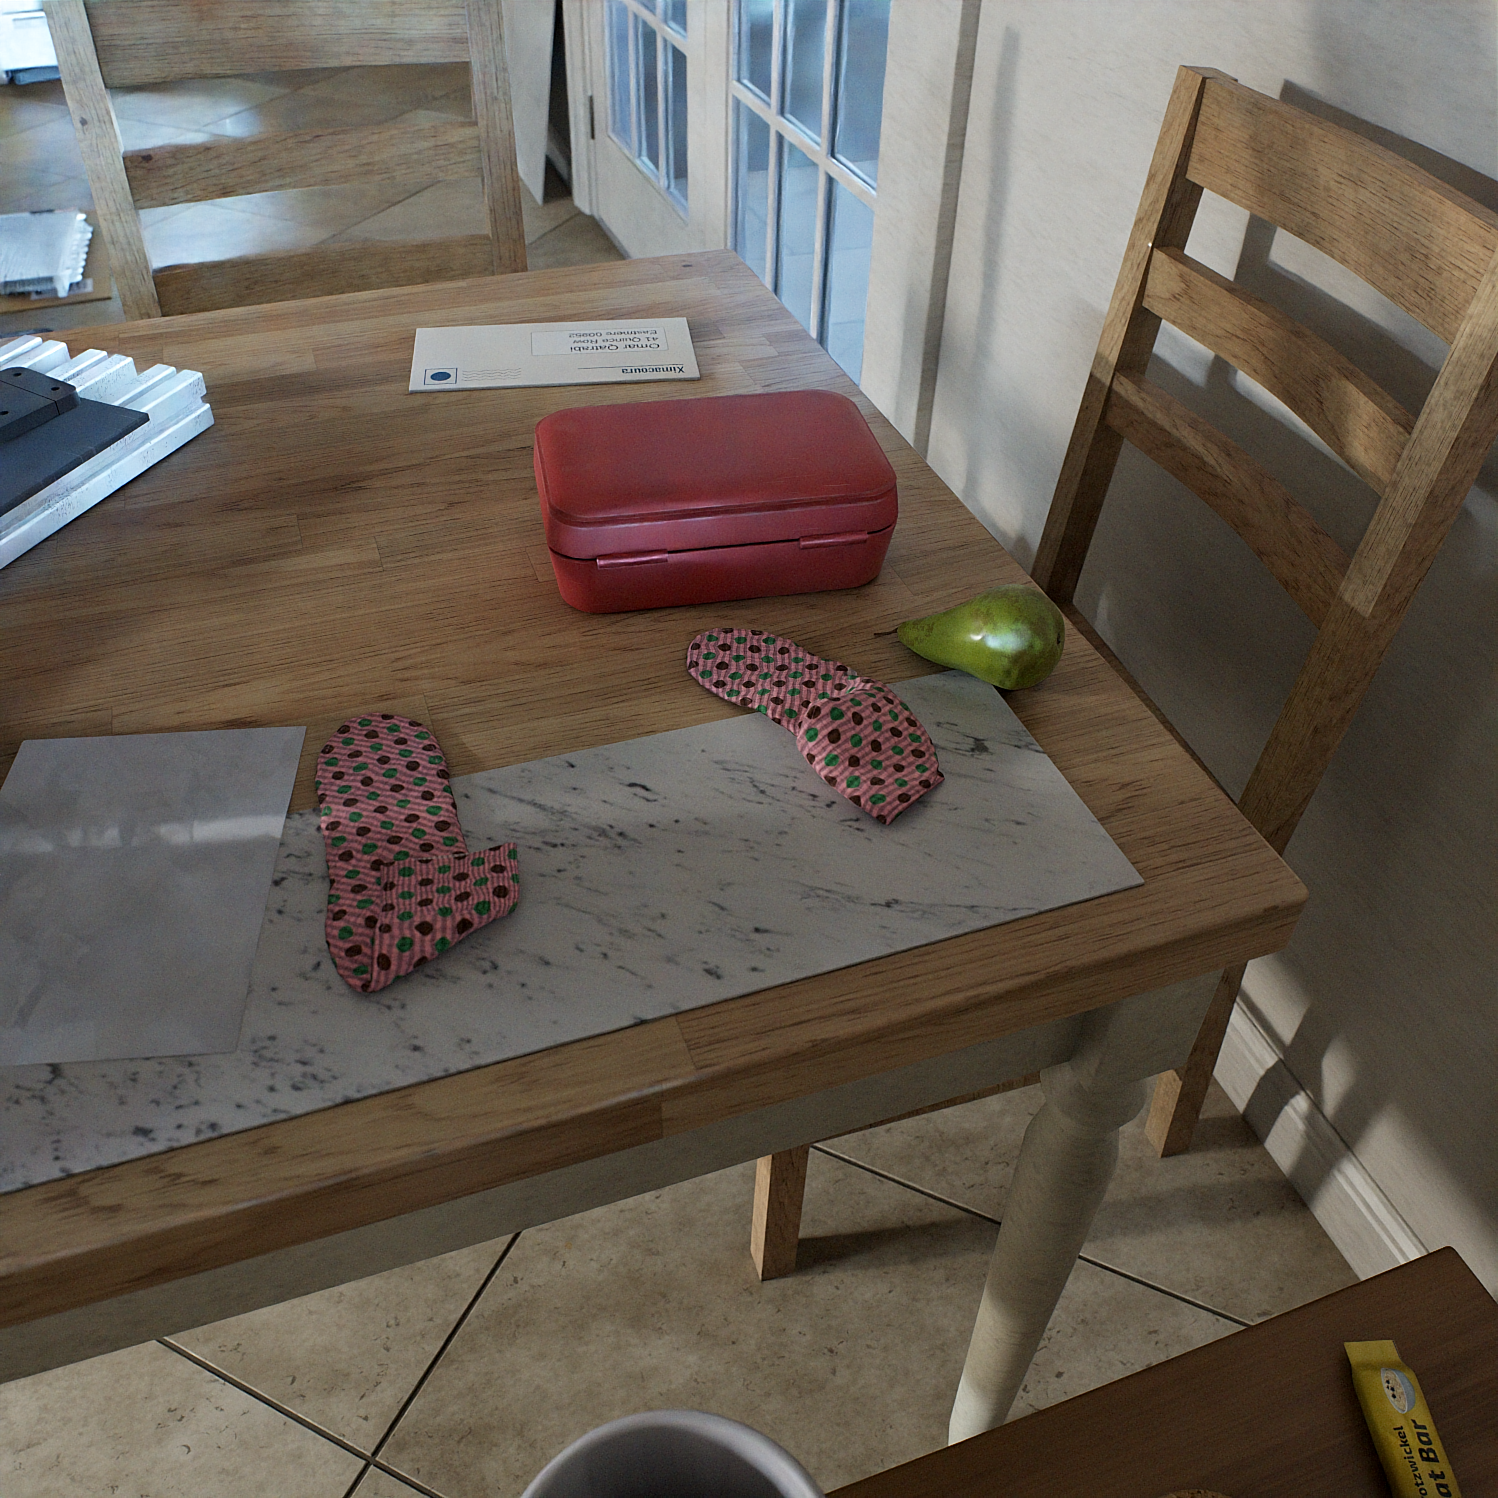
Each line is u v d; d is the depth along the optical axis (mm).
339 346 1051
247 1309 615
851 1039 569
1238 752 1318
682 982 581
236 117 3946
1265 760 1028
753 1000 577
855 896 622
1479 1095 1098
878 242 1852
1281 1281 1277
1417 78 941
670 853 640
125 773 674
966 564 836
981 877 632
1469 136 911
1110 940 607
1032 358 1527
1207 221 1192
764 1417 1173
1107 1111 756
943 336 1722
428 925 582
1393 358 1022
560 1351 1213
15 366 927
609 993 576
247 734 699
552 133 3581
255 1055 547
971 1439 726
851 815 662
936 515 879
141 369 1016
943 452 1793
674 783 677
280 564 820
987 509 1709
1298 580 988
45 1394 1167
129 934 593
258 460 915
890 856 642
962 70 1507
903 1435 1163
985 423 1666
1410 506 864
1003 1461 717
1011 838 653
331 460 916
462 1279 1262
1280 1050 1353
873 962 595
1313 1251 1301
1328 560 948
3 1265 477
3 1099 527
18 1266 478
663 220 2810
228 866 626
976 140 1538
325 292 1362
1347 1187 1272
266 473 902
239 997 568
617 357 1038
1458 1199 1146
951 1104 1187
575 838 646
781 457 783
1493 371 796
